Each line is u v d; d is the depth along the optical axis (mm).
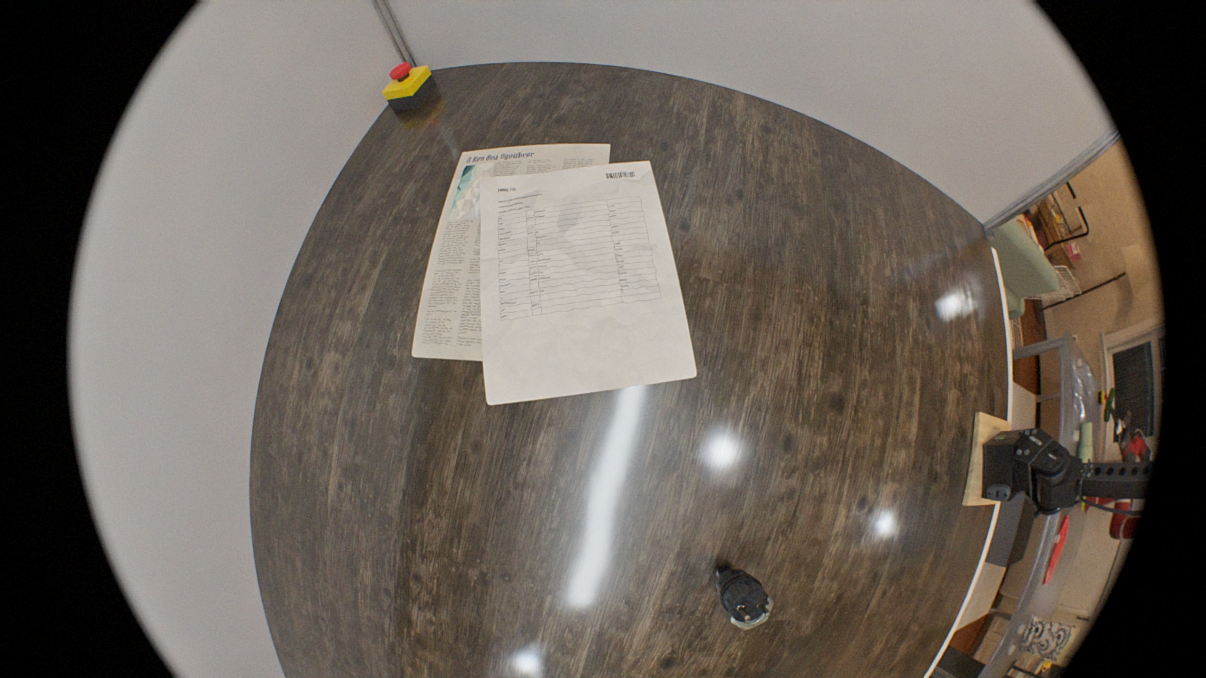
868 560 291
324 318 343
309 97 250
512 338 338
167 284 125
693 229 365
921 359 340
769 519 306
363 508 300
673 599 290
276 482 297
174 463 138
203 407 208
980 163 284
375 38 295
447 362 334
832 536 300
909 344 343
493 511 306
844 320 347
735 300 349
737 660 270
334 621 260
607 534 304
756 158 390
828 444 321
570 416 326
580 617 285
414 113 412
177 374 158
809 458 318
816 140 404
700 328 343
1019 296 611
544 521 306
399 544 294
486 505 307
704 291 351
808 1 213
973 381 334
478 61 429
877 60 249
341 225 370
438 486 309
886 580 283
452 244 359
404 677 249
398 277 353
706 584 293
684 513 308
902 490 308
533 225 362
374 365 332
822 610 280
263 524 281
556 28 358
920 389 332
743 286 353
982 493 284
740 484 314
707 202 373
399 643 264
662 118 401
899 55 218
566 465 317
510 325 341
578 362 334
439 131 399
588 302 346
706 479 315
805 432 323
